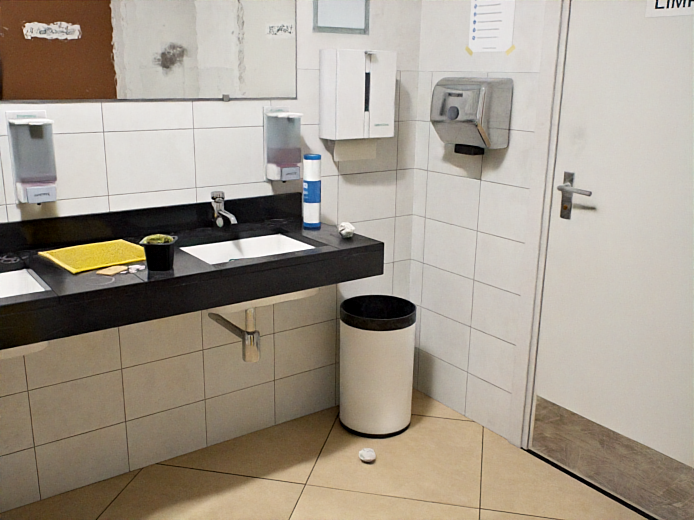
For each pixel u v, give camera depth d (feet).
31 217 6.841
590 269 7.579
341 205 9.052
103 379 7.664
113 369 7.707
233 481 7.959
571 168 7.590
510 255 8.465
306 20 8.138
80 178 7.032
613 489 7.746
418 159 9.567
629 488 7.574
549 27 7.489
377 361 8.628
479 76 8.454
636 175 6.978
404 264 9.955
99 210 7.218
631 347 7.307
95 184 7.134
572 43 7.355
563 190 7.450
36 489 7.499
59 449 7.549
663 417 7.123
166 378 8.120
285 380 9.162
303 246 7.622
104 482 7.900
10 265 6.379
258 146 8.141
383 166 9.318
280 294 6.730
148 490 7.763
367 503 7.593
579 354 7.861
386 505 7.563
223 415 8.709
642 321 7.159
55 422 7.454
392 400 8.819
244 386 8.797
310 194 7.926
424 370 10.122
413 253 9.942
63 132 6.837
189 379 8.304
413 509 7.501
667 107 6.617
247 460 8.389
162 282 5.975
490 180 8.553
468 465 8.359
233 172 8.027
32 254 6.676
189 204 7.726
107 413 7.784
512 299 8.542
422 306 9.950
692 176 6.518
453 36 8.706
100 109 6.995
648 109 6.774
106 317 5.752
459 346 9.440
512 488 7.906
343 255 7.079
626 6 6.805
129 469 8.105
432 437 8.988
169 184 7.603
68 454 7.622
